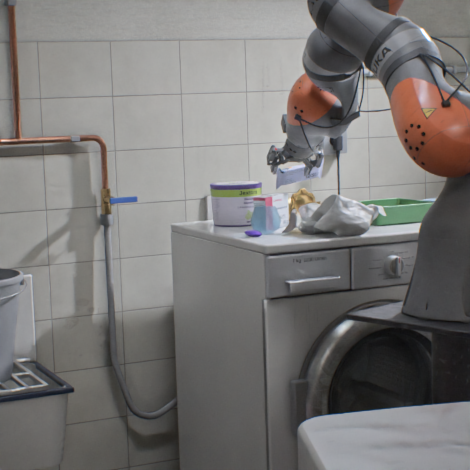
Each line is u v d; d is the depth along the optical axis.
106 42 3.181
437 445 1.231
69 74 3.146
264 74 3.388
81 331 3.227
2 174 3.095
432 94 2.276
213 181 3.351
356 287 2.788
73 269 3.201
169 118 3.278
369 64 2.441
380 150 3.574
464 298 2.281
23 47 3.088
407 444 1.238
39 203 3.144
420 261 2.344
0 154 3.088
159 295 3.314
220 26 3.323
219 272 2.919
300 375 2.760
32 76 3.105
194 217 3.337
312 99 2.793
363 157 3.551
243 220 3.051
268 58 3.388
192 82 3.296
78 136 3.137
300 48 3.428
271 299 2.706
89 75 3.170
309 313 2.747
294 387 2.717
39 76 3.113
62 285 3.192
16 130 3.071
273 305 2.705
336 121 2.810
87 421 3.258
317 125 2.771
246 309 2.793
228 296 2.881
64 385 2.899
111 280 3.213
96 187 3.207
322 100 2.799
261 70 3.382
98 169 3.205
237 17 3.342
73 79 3.152
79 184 3.186
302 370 2.762
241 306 2.817
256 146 3.398
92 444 3.271
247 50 3.358
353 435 1.276
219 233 2.923
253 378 2.788
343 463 1.181
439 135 2.232
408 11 3.577
